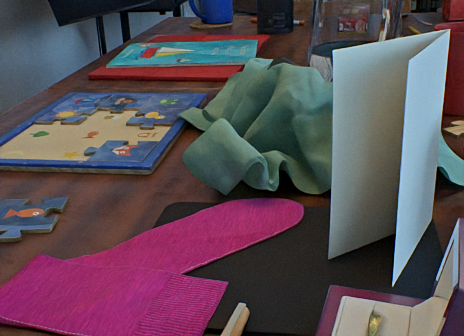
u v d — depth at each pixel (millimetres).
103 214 513
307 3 1818
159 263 424
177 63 985
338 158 394
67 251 457
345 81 377
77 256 450
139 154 617
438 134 438
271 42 1182
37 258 430
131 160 602
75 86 925
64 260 442
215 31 1325
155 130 698
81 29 2361
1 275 430
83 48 2384
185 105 773
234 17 1500
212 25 1365
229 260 428
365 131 400
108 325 363
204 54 1041
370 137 405
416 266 410
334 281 398
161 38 1229
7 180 591
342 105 382
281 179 565
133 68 987
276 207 497
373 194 425
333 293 346
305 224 473
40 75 2050
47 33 2090
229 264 423
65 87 925
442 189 529
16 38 1892
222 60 991
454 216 483
